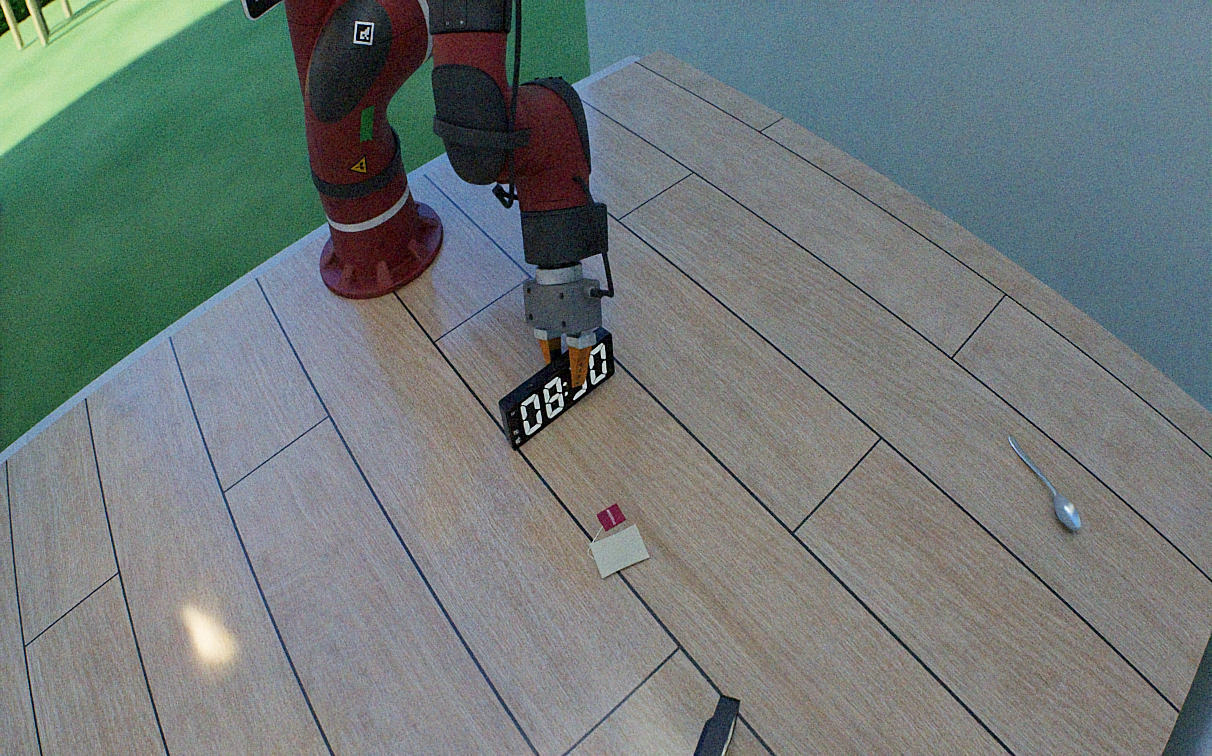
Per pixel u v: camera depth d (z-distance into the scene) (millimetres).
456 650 717
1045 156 1633
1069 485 764
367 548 796
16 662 714
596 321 837
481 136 671
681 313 982
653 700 672
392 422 906
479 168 693
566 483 831
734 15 2302
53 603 766
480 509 818
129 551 810
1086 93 1460
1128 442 790
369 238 1030
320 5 831
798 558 749
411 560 784
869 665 670
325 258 1100
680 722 656
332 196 972
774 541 764
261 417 930
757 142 1225
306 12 829
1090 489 757
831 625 700
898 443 825
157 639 735
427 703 684
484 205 1170
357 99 860
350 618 744
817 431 846
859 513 774
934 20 1722
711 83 1364
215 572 787
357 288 1056
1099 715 601
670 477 825
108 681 702
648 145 1240
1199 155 1275
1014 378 868
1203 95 1209
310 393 949
